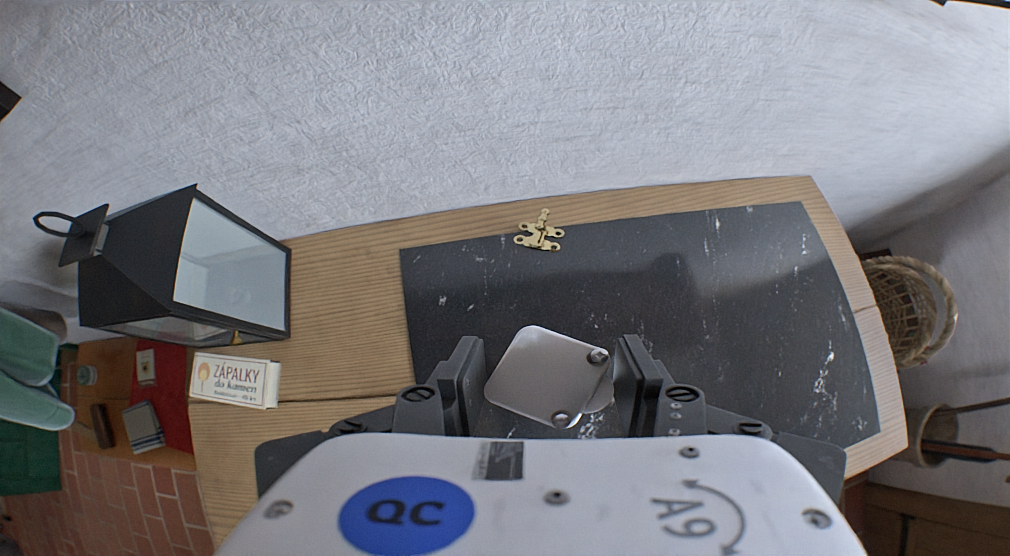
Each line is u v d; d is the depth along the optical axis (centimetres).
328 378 35.9
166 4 11.3
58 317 52.5
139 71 15.0
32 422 29.8
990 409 43.8
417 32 18.4
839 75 21.7
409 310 37.8
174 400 74.9
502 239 39.9
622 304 36.3
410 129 27.9
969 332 54.9
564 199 41.4
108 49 12.3
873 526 72.3
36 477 88.5
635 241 38.7
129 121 18.7
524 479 5.5
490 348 35.7
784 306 34.5
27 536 84.3
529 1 16.8
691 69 23.0
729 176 41.1
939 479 54.6
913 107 24.2
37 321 46.5
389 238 41.2
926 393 68.9
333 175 32.4
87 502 100.1
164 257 22.4
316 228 42.2
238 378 34.2
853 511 82.0
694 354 33.8
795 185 40.1
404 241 40.9
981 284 50.7
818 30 17.0
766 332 33.7
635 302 36.2
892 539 60.6
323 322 38.2
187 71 16.6
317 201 36.3
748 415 30.8
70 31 9.6
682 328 34.8
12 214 22.0
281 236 42.6
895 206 57.0
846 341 32.1
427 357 35.9
